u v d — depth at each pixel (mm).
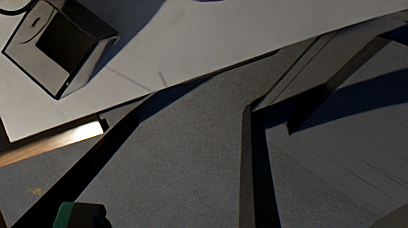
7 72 512
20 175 1579
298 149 1021
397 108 860
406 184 869
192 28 407
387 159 874
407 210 359
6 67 512
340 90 892
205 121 1255
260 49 381
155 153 1332
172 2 414
